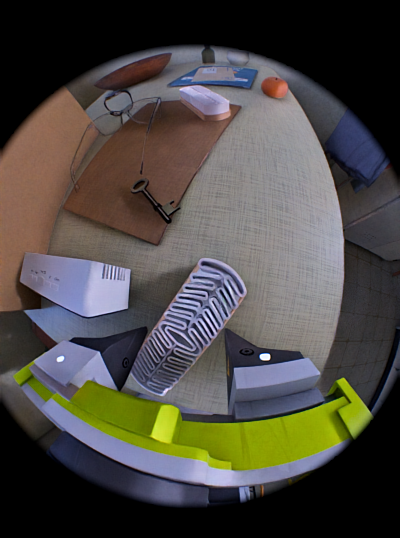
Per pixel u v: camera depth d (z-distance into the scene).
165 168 0.138
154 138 0.147
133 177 0.144
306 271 0.113
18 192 0.089
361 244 0.597
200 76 0.160
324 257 0.110
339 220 0.108
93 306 0.084
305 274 0.113
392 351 0.472
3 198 0.070
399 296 0.533
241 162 0.131
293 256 0.116
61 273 0.085
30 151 0.078
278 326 0.113
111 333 0.136
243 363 0.057
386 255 0.503
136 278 0.136
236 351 0.069
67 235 0.160
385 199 0.231
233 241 0.125
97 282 0.087
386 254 0.494
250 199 0.126
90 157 0.174
